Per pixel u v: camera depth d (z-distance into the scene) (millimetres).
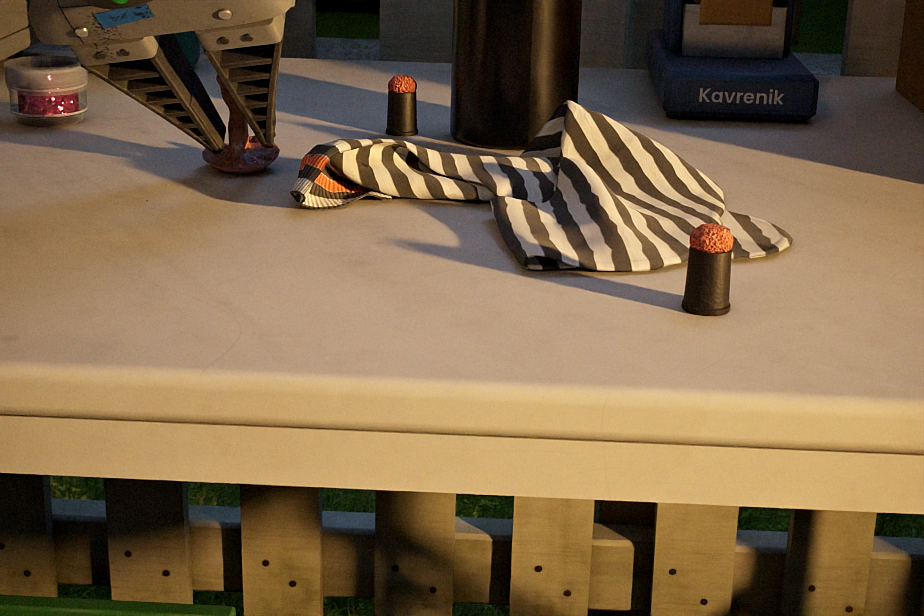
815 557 1244
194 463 490
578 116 710
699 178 702
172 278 569
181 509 1261
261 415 481
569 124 710
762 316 543
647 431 476
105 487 1258
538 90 775
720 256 536
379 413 479
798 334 526
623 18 1104
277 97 907
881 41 1100
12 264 581
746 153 793
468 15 773
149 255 596
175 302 543
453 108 801
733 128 853
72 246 605
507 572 1285
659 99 893
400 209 671
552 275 584
